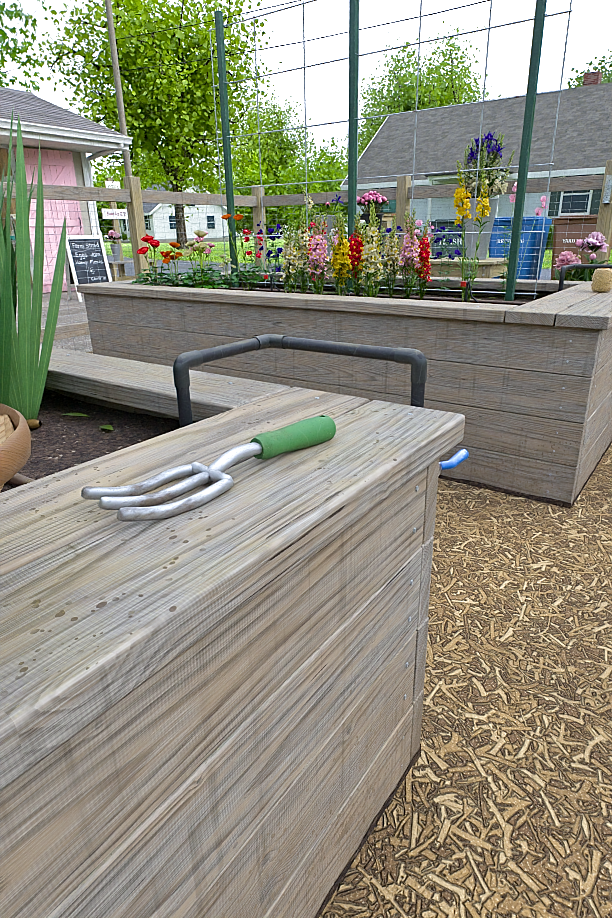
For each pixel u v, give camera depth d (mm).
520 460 1848
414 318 1906
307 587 550
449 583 1433
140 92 27910
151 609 373
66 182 8721
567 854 809
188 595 386
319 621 584
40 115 8295
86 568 420
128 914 428
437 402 1953
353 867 797
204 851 495
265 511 501
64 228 945
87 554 438
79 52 27231
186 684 430
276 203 5369
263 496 530
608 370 1879
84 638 347
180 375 790
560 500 1810
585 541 1613
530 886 770
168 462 613
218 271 3136
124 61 25429
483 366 1822
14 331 909
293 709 576
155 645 362
